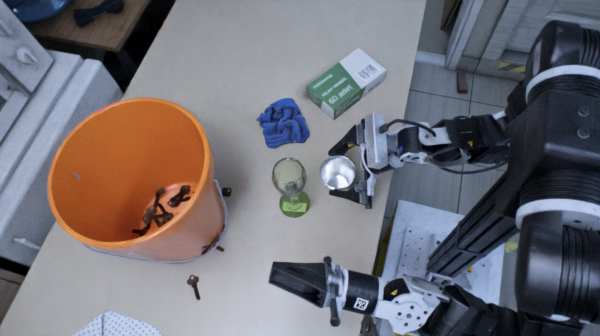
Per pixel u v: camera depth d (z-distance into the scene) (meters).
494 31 1.733
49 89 1.047
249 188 0.912
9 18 0.918
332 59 1.056
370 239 0.844
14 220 0.918
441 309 0.583
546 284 0.415
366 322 0.641
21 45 0.965
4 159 0.962
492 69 1.934
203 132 0.658
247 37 1.109
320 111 0.989
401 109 0.976
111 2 1.288
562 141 0.448
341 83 0.965
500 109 1.897
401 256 1.154
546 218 0.445
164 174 0.885
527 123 0.522
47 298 0.834
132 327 0.796
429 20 2.165
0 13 0.893
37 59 0.981
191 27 1.140
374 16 1.112
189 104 1.024
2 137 0.970
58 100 1.049
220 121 0.996
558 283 0.410
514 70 1.899
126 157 0.792
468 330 0.559
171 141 0.792
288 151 0.947
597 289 0.397
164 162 0.853
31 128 0.997
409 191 1.750
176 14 1.167
